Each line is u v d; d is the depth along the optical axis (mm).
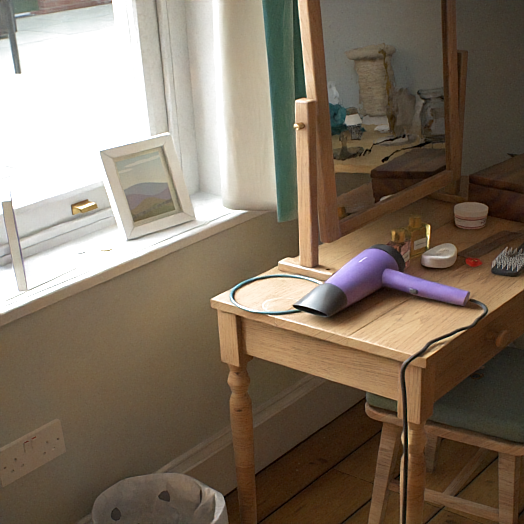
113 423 1991
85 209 1959
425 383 1604
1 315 1659
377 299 1758
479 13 2658
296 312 1720
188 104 2115
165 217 2000
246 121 1926
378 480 2114
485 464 2427
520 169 2148
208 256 2069
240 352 1832
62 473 1917
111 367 1938
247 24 1838
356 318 1689
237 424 1921
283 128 1865
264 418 2378
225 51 1857
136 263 1876
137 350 1982
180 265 2009
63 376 1843
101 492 2024
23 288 1736
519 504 2275
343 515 2261
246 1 1818
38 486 1876
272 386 2404
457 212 2057
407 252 1857
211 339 2161
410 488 1714
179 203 2024
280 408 2419
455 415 1908
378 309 1719
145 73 2023
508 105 2955
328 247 1999
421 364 1557
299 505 2301
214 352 2183
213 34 2011
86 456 1957
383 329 1646
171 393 2107
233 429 1935
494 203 2111
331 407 2612
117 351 1938
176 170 2007
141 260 1885
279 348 1773
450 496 2056
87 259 1867
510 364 2068
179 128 2115
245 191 1994
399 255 1789
